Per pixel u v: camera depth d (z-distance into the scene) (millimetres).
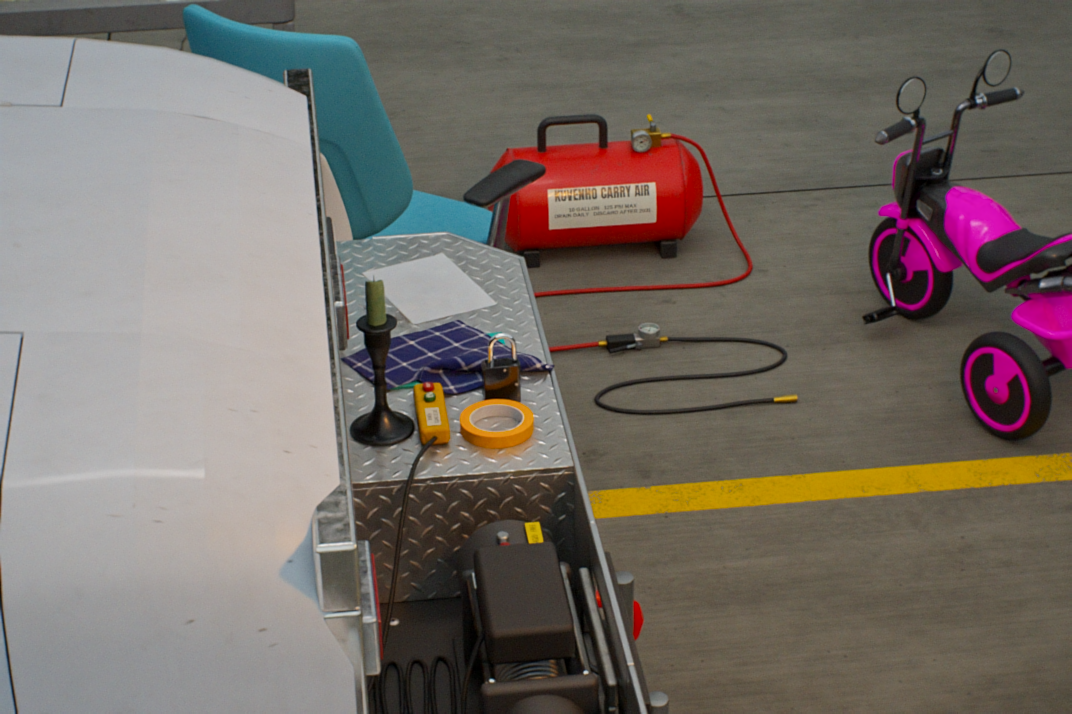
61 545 1979
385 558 3156
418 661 3062
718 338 5013
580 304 5190
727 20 6845
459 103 6289
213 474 2075
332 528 2069
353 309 3550
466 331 3466
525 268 3667
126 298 2315
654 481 4500
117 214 2476
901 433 4651
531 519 3155
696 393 4813
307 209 2631
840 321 5095
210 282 2384
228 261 2435
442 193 5752
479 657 3016
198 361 2234
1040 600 4113
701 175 5351
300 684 2096
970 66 6474
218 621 2036
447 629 3134
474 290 3600
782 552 4267
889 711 3831
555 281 5297
